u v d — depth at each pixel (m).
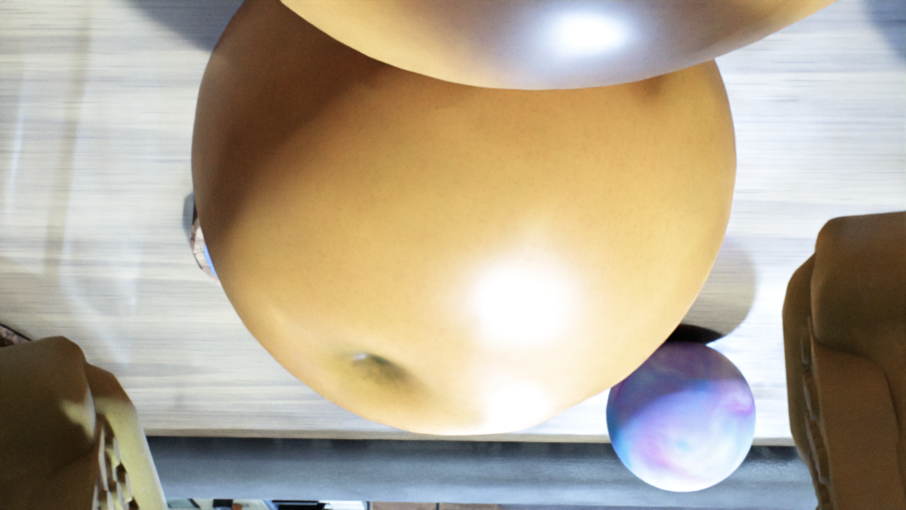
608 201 0.155
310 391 0.391
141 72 0.231
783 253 0.293
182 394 0.397
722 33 0.088
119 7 0.213
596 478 0.435
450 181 0.150
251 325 0.177
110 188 0.273
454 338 0.157
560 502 0.454
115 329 0.348
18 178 0.270
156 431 0.433
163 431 0.433
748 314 0.327
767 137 0.246
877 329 0.117
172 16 0.215
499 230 0.151
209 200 0.171
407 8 0.084
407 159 0.151
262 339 0.177
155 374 0.380
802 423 0.131
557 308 0.157
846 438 0.109
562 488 0.439
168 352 0.363
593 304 0.159
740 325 0.333
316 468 0.438
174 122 0.247
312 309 0.162
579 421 0.411
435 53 0.089
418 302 0.155
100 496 0.122
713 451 0.324
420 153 0.151
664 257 0.162
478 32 0.085
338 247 0.155
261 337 0.177
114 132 0.251
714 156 0.166
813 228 0.281
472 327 0.156
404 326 0.157
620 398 0.332
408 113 0.151
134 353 0.364
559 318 0.158
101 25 0.218
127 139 0.253
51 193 0.276
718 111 0.169
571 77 0.091
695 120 0.163
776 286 0.310
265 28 0.164
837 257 0.120
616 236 0.156
